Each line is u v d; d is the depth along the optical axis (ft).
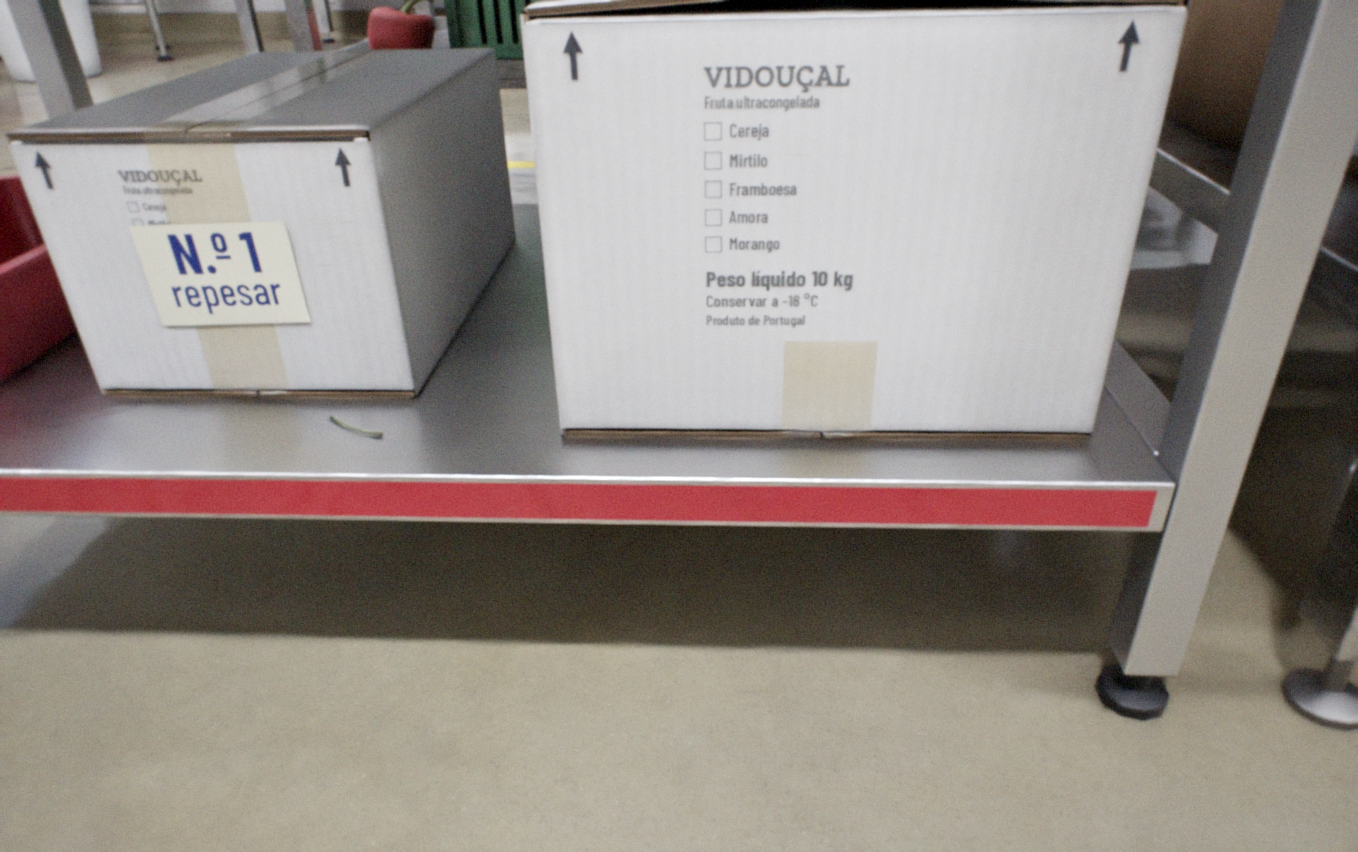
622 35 1.370
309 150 1.631
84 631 2.081
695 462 1.634
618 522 1.643
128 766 1.750
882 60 1.364
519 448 1.691
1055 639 1.978
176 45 11.010
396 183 1.744
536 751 1.755
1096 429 1.697
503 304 2.292
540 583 2.186
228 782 1.711
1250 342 1.407
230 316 1.794
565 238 1.528
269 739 1.797
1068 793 1.643
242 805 1.667
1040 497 1.563
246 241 1.716
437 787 1.689
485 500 1.635
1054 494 1.558
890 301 1.550
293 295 1.765
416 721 1.827
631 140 1.442
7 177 2.579
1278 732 1.750
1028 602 2.083
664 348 1.613
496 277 2.457
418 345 1.875
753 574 2.195
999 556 2.228
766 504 1.603
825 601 2.105
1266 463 2.552
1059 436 1.659
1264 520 2.326
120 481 1.663
